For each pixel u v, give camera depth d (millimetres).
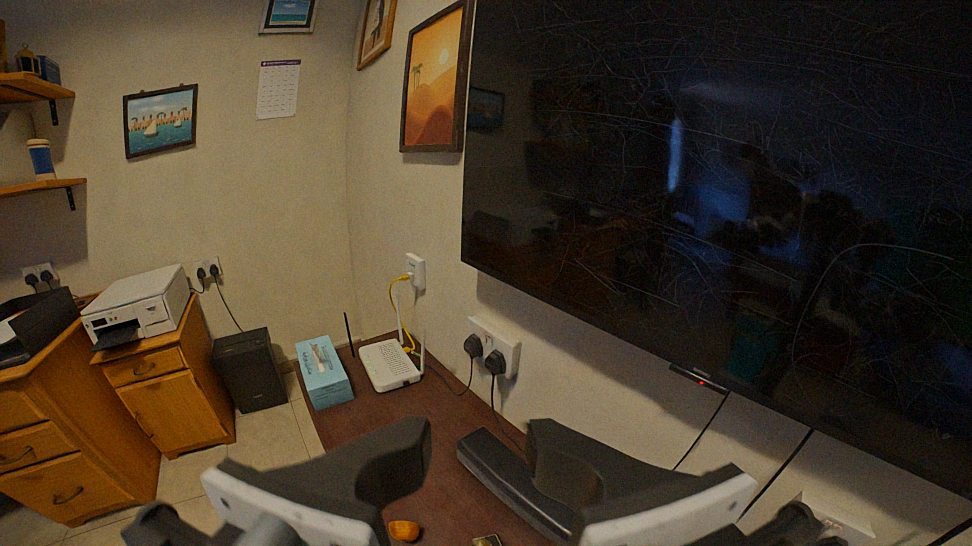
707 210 267
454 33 562
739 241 245
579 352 519
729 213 248
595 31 297
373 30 899
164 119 593
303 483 51
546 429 99
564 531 365
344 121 1266
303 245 1328
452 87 607
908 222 90
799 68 139
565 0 307
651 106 282
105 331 411
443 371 855
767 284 226
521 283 505
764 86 177
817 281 179
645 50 262
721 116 226
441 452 585
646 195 318
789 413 204
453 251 748
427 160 760
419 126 739
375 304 1335
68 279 376
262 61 840
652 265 331
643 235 333
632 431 455
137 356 489
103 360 370
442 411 706
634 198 331
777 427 253
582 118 354
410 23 712
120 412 425
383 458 75
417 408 705
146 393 512
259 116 949
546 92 383
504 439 636
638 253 342
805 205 179
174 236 798
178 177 744
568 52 337
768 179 206
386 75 875
